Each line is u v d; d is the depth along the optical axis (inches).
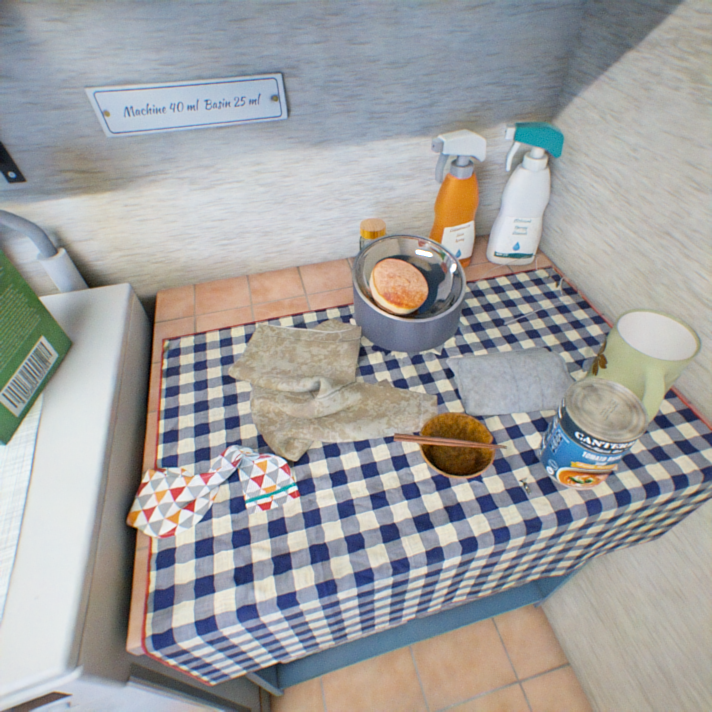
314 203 30.82
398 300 25.15
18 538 17.23
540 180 28.94
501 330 28.73
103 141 24.75
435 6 24.44
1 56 21.40
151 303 33.01
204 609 17.71
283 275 33.19
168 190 27.53
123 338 25.19
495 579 24.57
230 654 20.77
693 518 26.61
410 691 44.38
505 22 25.97
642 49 23.57
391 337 26.31
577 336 28.31
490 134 30.67
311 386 23.60
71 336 24.94
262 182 28.77
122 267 30.35
